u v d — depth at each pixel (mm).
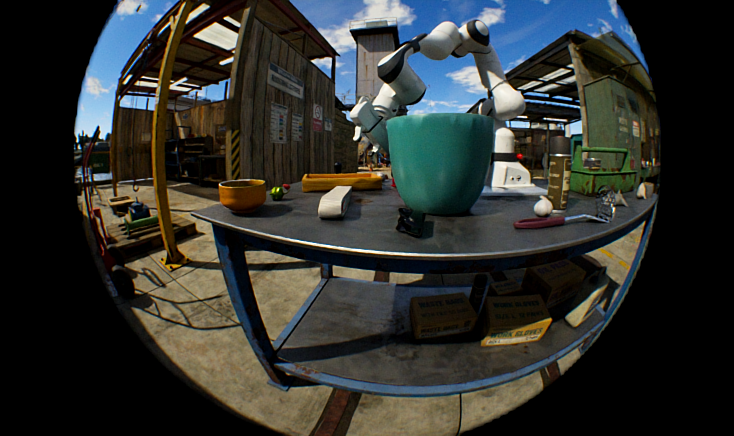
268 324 845
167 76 1115
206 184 4927
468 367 404
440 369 428
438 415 274
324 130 3834
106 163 2612
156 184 1092
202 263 1296
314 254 371
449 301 720
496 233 326
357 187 768
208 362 403
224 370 405
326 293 929
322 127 3738
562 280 557
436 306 699
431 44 612
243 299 424
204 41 2725
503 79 677
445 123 395
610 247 933
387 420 289
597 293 300
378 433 201
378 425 259
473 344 515
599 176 420
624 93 965
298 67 2769
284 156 2542
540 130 7762
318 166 3590
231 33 2769
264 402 300
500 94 670
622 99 984
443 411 293
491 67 688
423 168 429
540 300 527
